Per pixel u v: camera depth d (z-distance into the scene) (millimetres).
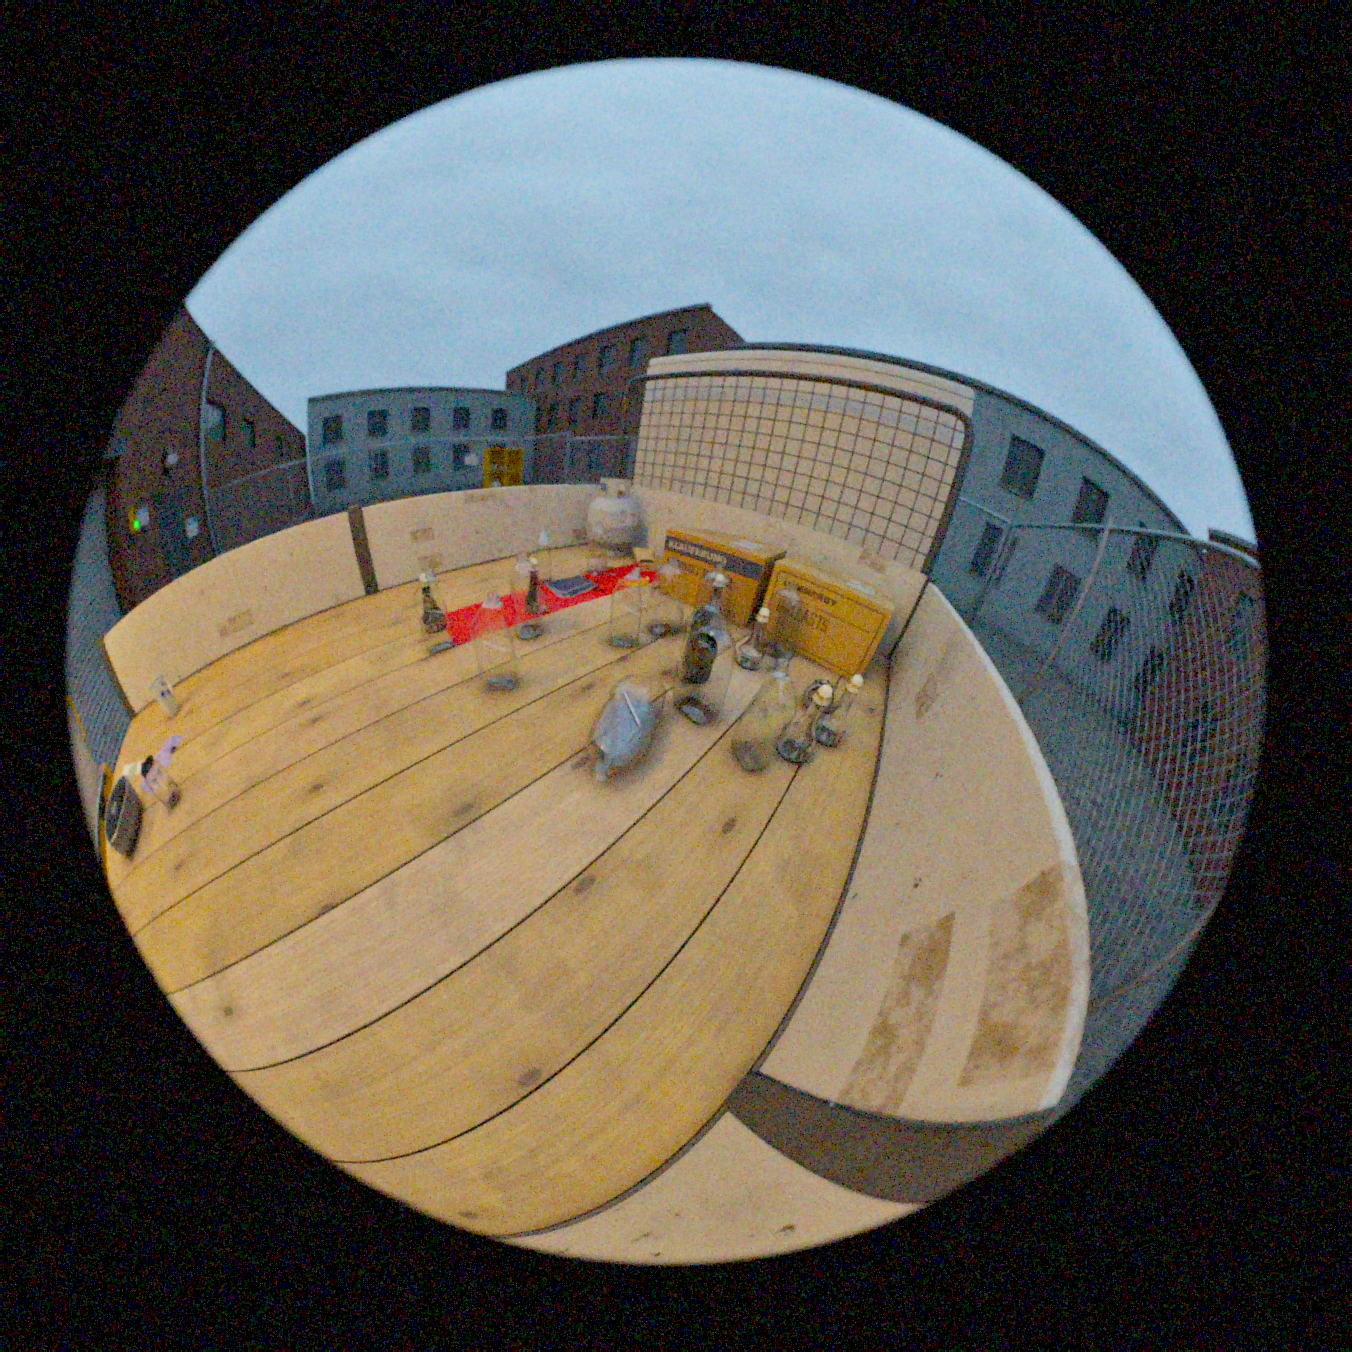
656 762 618
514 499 1427
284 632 691
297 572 700
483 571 1364
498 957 270
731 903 394
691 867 442
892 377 818
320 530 724
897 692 846
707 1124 107
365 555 936
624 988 272
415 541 1114
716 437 1487
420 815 408
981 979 78
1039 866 98
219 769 230
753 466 1440
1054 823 106
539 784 526
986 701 305
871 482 1114
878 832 449
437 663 749
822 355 950
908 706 671
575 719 680
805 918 371
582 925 339
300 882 212
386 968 191
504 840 421
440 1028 157
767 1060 182
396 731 534
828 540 1233
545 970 273
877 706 894
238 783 249
